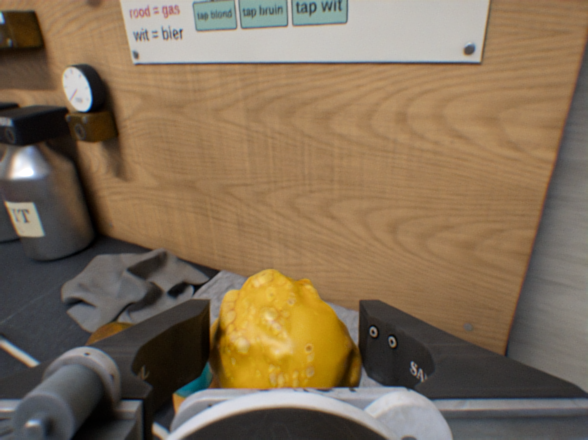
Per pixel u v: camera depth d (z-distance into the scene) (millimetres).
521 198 340
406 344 130
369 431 60
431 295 425
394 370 138
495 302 391
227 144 481
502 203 350
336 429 56
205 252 589
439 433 66
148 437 92
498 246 367
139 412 88
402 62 343
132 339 122
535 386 95
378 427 63
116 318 497
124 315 491
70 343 462
